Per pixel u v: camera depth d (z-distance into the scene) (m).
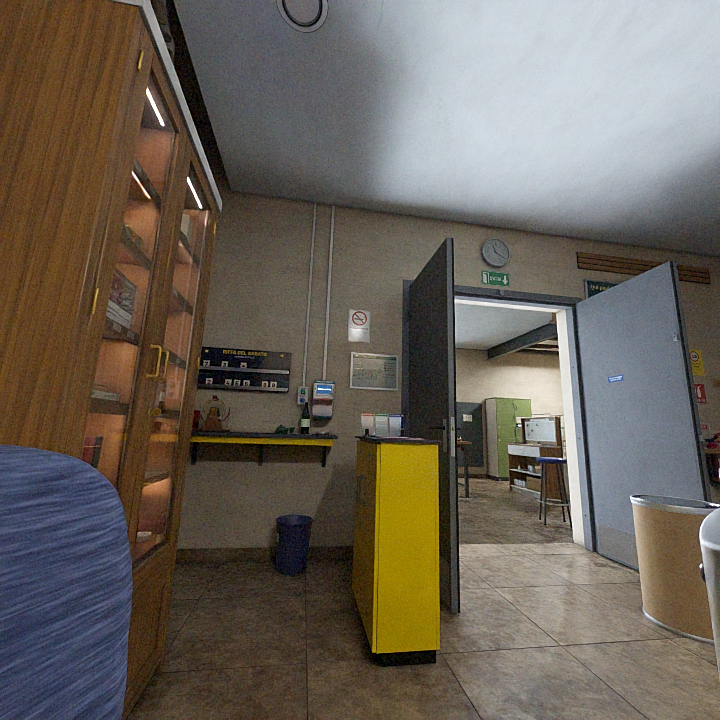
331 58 1.975
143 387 1.115
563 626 1.865
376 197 3.139
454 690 1.373
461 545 3.157
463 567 2.640
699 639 1.771
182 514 2.599
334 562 2.650
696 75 1.998
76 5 0.914
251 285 3.002
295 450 2.814
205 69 2.061
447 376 2.204
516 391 8.605
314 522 2.739
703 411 3.527
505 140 2.484
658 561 1.940
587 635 1.788
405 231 3.345
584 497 3.223
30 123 0.838
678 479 2.429
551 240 3.606
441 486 2.188
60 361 0.755
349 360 3.023
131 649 1.165
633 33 1.803
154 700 1.272
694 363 3.616
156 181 1.271
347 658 1.543
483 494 5.882
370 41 1.882
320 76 2.078
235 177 2.948
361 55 1.954
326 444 2.590
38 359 0.749
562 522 4.140
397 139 2.508
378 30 1.829
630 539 2.748
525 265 3.497
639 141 2.454
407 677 1.437
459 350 8.556
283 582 2.277
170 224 1.242
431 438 2.409
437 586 1.578
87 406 0.834
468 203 3.177
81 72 0.883
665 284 2.604
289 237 3.140
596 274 3.620
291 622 1.813
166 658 1.501
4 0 0.884
